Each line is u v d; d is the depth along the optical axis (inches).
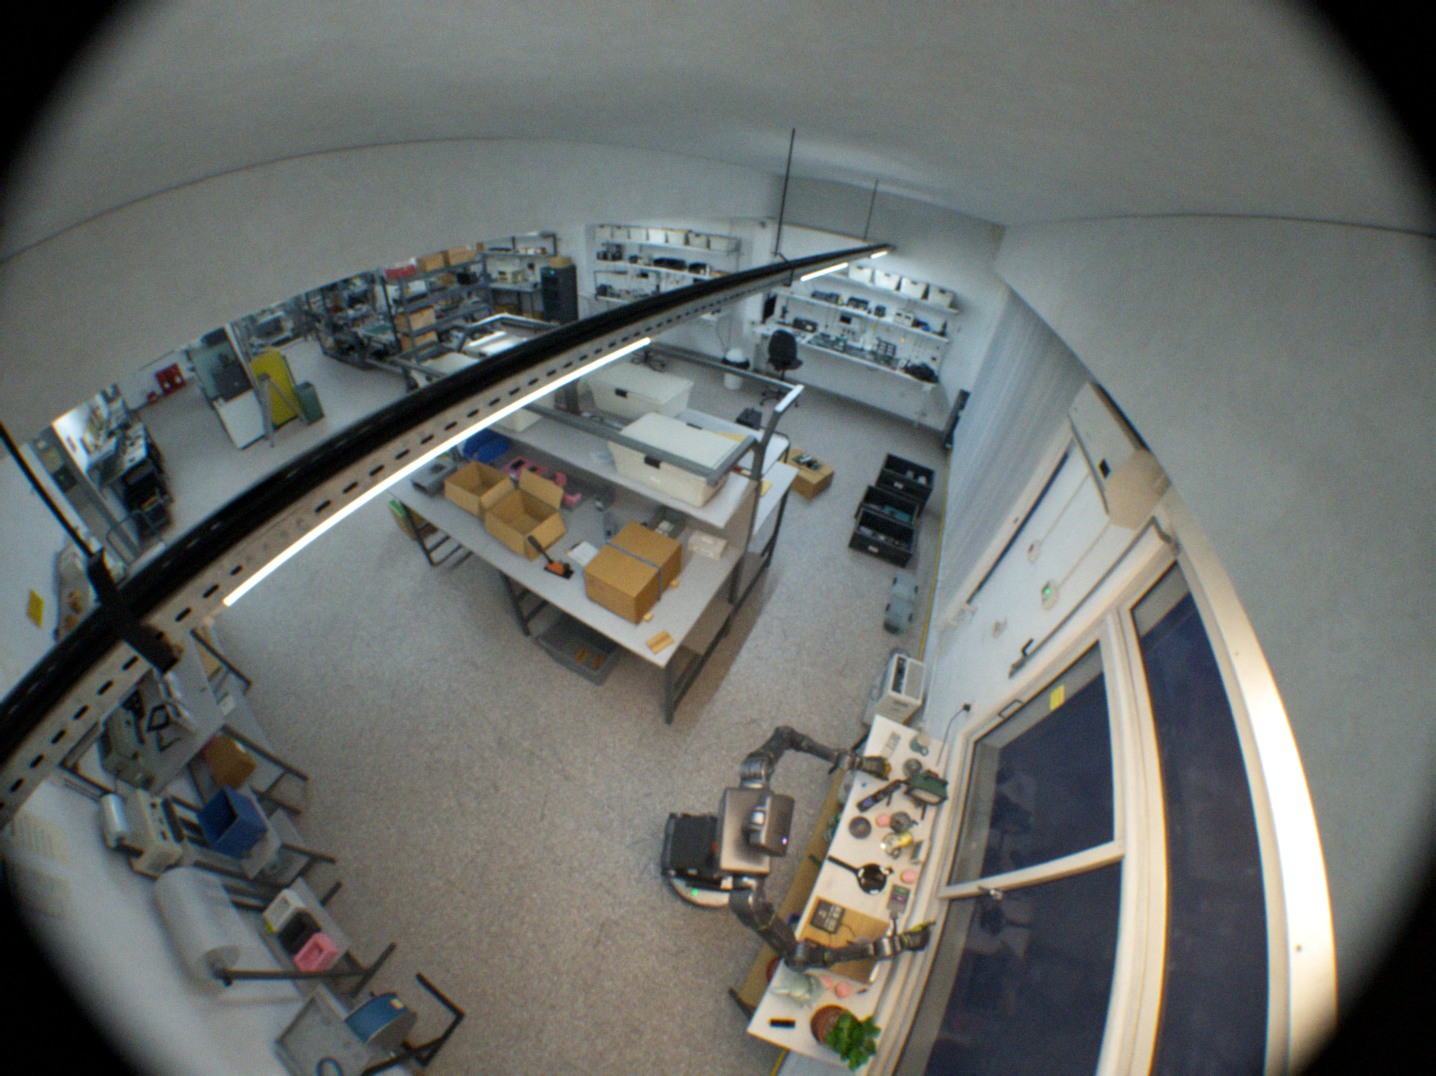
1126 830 25.48
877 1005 41.13
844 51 20.08
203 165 22.93
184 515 131.98
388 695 99.31
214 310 39.03
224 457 168.05
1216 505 18.67
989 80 17.93
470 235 77.16
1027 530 81.18
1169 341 27.22
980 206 105.74
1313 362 10.91
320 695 93.92
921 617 139.81
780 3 14.55
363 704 95.59
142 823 28.46
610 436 73.30
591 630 117.46
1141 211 32.00
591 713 106.33
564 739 100.07
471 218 75.12
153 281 28.24
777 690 116.75
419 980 51.51
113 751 32.05
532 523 100.62
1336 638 7.93
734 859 44.22
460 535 95.50
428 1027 45.19
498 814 83.46
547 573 90.33
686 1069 48.33
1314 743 7.41
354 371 251.68
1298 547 11.33
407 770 86.01
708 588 91.95
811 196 195.59
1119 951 17.91
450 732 95.84
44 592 34.59
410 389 208.38
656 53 24.46
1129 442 39.70
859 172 105.31
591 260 279.27
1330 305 9.19
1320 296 9.84
